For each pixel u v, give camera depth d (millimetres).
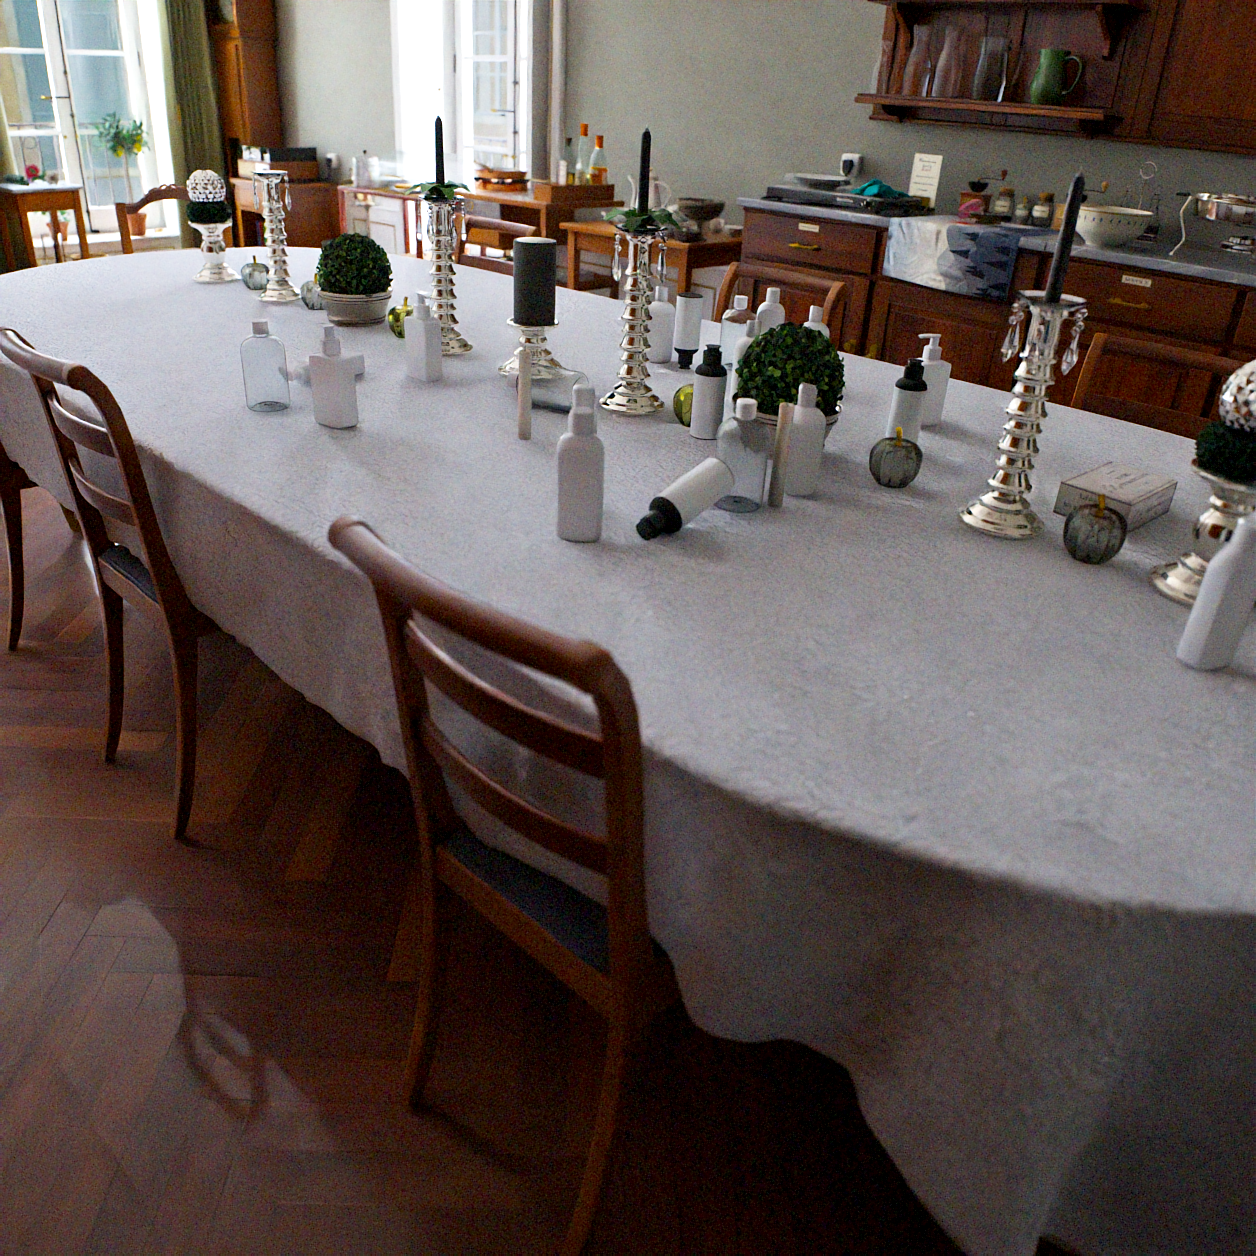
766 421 1563
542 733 869
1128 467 1522
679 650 1037
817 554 1283
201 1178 1238
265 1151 1278
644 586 1172
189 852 1775
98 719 2123
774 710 944
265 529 1316
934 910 806
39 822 1818
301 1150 1283
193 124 6470
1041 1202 815
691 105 4342
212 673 2314
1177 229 3191
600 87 4657
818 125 3958
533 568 1197
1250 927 735
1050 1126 792
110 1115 1305
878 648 1068
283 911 1663
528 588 1146
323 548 1223
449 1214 1220
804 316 3658
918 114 3647
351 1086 1375
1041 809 829
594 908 1071
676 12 4234
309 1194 1230
